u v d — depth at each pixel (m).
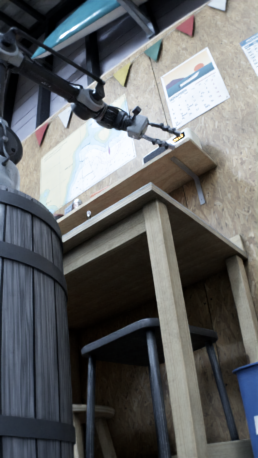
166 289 0.896
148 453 1.305
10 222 0.718
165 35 2.157
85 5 2.527
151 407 1.378
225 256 1.315
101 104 1.422
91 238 1.146
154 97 2.020
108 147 2.113
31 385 0.586
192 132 1.617
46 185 2.388
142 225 1.032
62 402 0.637
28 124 3.151
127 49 2.594
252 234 1.373
